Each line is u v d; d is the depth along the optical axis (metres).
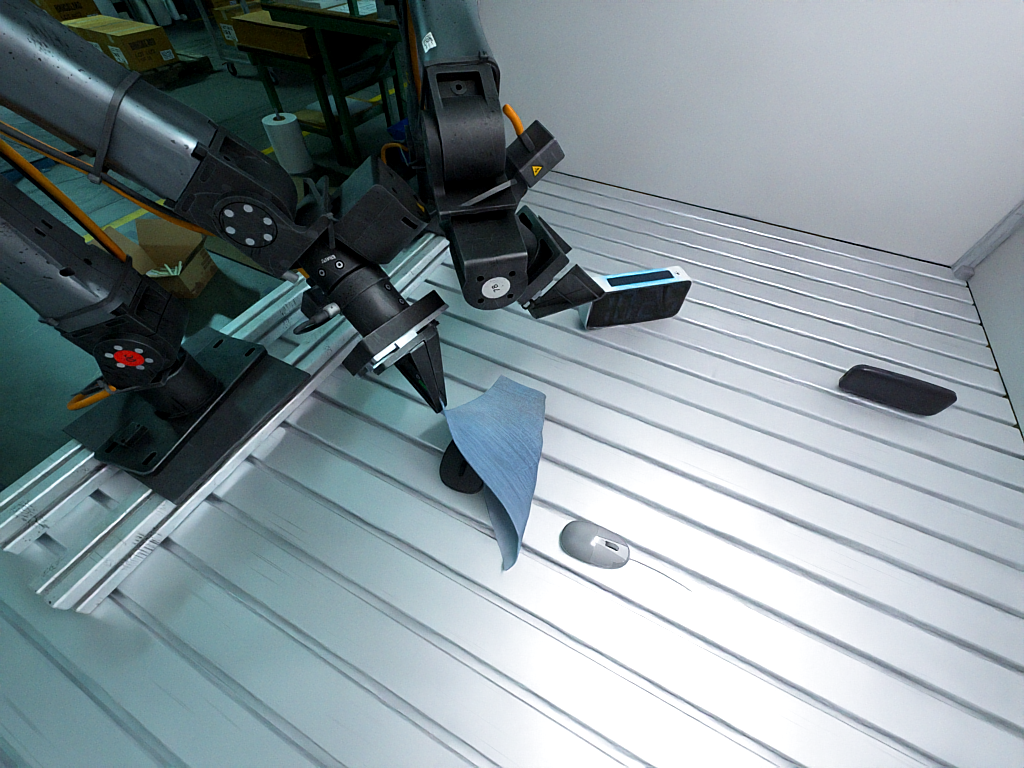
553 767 0.315
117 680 0.344
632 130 0.816
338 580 0.406
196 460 0.422
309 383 0.525
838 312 0.656
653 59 0.721
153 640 0.362
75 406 0.392
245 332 0.547
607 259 0.735
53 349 1.686
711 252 0.762
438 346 0.400
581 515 0.440
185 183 0.276
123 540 0.377
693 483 0.466
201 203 0.289
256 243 0.312
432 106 0.307
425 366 0.393
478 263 0.324
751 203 0.813
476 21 0.315
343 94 2.332
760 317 0.645
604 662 0.368
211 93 3.603
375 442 0.491
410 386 0.545
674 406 0.533
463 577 0.410
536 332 0.614
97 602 0.375
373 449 0.485
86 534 0.379
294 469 0.467
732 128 0.741
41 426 1.456
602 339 0.608
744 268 0.726
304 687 0.343
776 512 0.452
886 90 0.621
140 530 0.387
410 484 0.459
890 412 0.537
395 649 0.361
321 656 0.365
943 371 0.581
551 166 0.364
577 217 0.823
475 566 0.406
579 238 0.776
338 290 0.361
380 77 2.538
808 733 0.331
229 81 3.811
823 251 0.772
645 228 0.802
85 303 0.321
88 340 0.348
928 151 0.648
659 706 0.340
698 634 0.374
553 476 0.468
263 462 0.475
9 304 1.851
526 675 0.351
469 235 0.335
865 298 0.680
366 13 1.790
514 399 0.522
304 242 0.321
